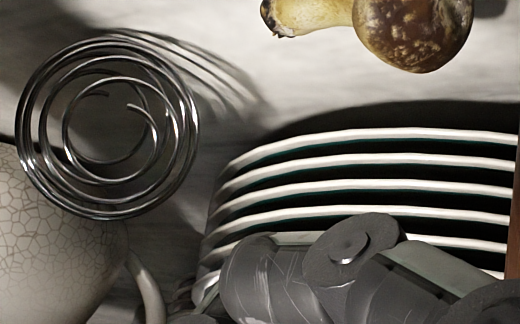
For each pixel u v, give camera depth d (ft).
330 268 0.481
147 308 1.730
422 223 1.101
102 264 1.552
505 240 1.154
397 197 1.124
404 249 0.464
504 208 1.102
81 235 1.501
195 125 1.125
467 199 1.085
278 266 0.511
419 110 1.180
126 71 1.227
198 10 1.045
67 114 1.030
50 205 1.469
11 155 1.500
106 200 1.065
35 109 1.409
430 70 0.861
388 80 1.120
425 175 1.136
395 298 0.437
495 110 1.143
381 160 1.090
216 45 1.115
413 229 1.149
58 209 1.476
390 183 1.066
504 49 1.007
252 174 1.210
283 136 1.335
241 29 1.068
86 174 1.039
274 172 1.189
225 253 1.227
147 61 1.188
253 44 1.096
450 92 1.120
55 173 1.051
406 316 0.426
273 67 1.141
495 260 1.084
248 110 1.273
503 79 1.068
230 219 1.305
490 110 1.145
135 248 2.073
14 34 1.185
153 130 1.046
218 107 1.282
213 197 1.326
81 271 1.517
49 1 1.088
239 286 0.526
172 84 1.081
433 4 0.816
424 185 1.051
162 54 1.162
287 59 1.115
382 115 1.213
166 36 1.116
